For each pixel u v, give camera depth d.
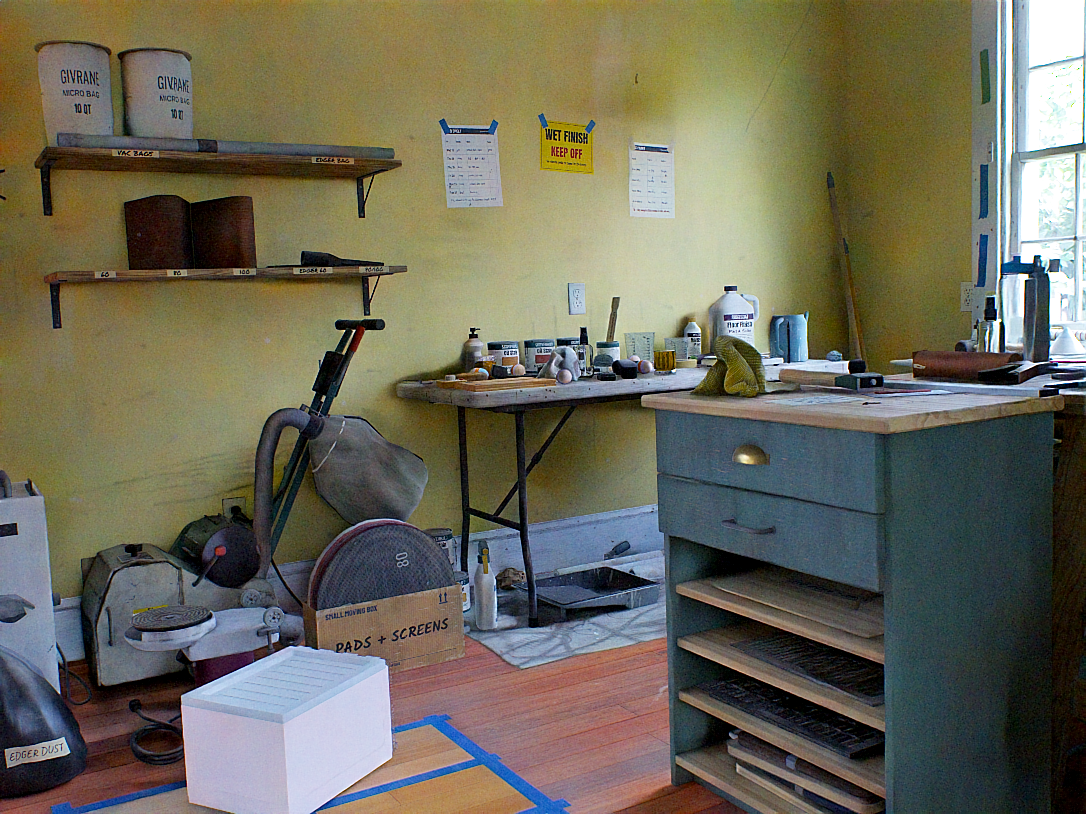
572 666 2.897
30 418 3.028
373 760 2.268
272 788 2.044
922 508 1.651
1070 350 3.608
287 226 3.372
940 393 1.864
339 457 2.957
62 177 3.032
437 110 3.610
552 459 3.930
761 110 4.339
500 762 2.305
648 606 3.428
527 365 3.714
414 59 3.556
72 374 3.078
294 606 3.438
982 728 1.760
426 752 2.374
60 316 3.046
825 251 4.570
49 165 2.895
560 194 3.877
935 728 1.699
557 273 3.892
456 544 3.719
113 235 3.111
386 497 2.996
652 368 3.679
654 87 4.061
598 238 3.973
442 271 3.656
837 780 1.829
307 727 2.077
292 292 3.393
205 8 3.204
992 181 3.975
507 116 3.747
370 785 2.220
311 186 3.403
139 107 2.964
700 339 4.086
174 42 3.164
